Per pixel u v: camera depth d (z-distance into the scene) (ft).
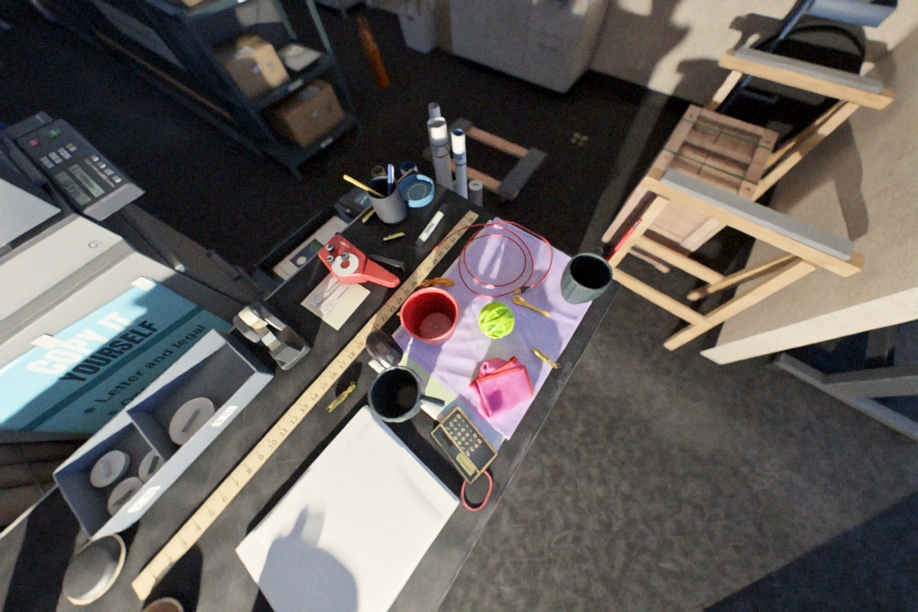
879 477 3.888
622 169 6.586
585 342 1.836
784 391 4.401
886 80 4.518
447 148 2.948
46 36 10.554
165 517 1.503
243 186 6.763
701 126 4.407
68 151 2.335
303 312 1.997
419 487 1.500
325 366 1.825
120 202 2.164
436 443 1.612
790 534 3.659
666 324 4.932
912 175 3.057
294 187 6.691
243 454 1.620
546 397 1.699
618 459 4.083
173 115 8.111
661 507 3.825
